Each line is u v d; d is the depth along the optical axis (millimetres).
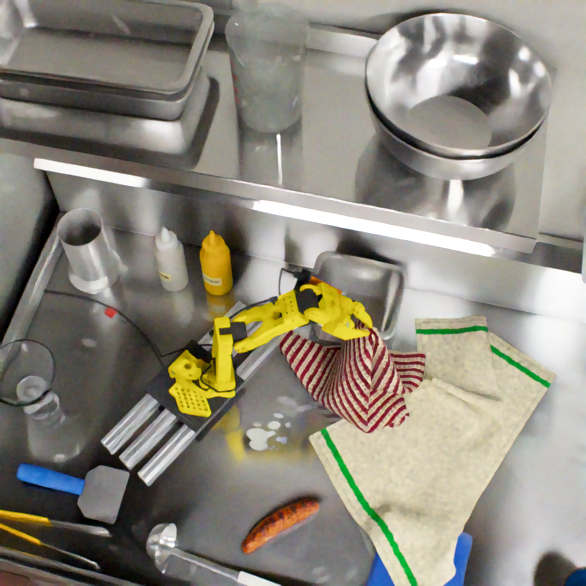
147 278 1771
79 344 1691
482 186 1150
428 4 1183
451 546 1442
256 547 1476
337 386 1569
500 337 1710
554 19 1151
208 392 1552
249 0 1251
